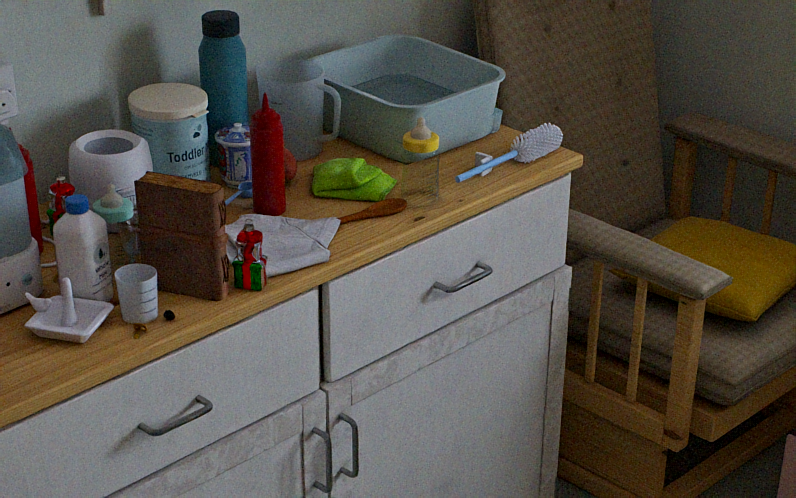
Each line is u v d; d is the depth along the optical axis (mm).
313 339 2633
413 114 2873
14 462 2263
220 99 2825
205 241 2431
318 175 2809
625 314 3406
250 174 2809
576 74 3465
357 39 3208
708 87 3818
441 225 2763
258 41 3016
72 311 2385
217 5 2910
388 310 2748
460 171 2914
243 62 2815
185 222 2429
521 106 3370
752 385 3303
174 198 2413
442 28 3381
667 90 3903
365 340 2734
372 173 2820
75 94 2757
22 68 2658
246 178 2809
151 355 2378
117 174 2614
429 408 2949
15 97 2630
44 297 2485
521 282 3007
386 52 3163
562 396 3266
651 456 3424
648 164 3722
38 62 2676
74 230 2381
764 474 3672
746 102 3761
